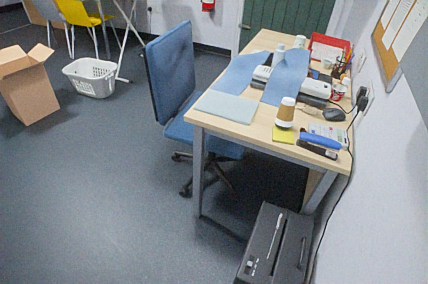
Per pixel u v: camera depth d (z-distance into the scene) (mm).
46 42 3264
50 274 1139
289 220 918
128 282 1146
